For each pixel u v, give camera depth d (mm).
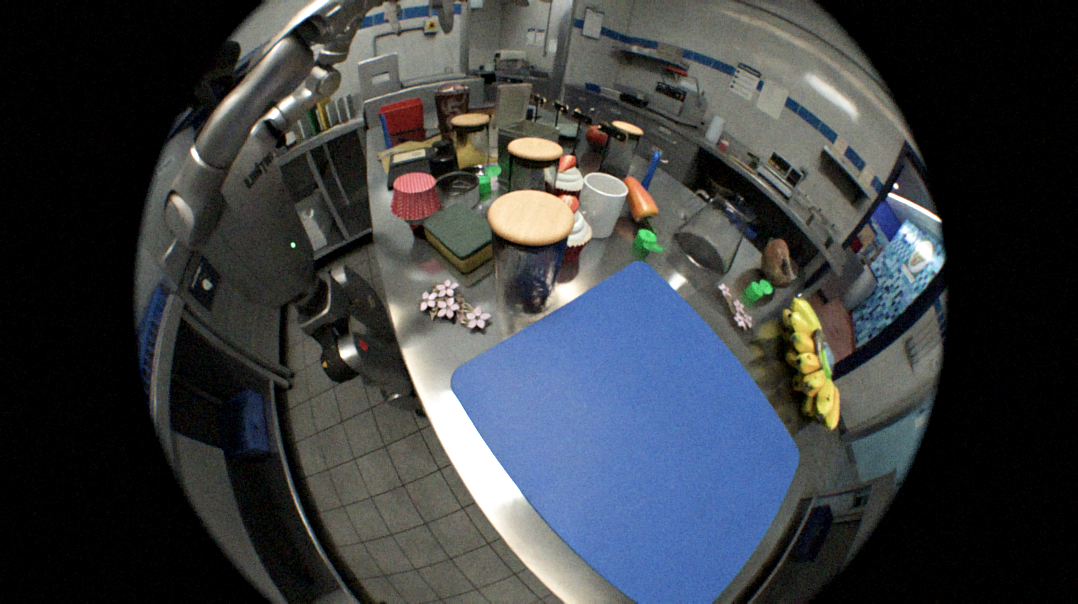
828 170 662
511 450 166
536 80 1888
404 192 239
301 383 858
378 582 371
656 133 1272
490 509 146
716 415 191
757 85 793
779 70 546
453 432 180
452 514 698
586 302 254
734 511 126
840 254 589
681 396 202
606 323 242
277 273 215
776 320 296
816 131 597
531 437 174
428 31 767
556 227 167
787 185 941
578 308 248
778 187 920
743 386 210
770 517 109
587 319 242
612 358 220
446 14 135
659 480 155
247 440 420
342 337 395
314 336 370
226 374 443
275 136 197
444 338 229
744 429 180
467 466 165
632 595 85
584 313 246
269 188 168
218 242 104
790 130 790
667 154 1330
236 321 488
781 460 151
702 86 1184
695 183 1467
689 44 981
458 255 251
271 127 174
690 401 199
